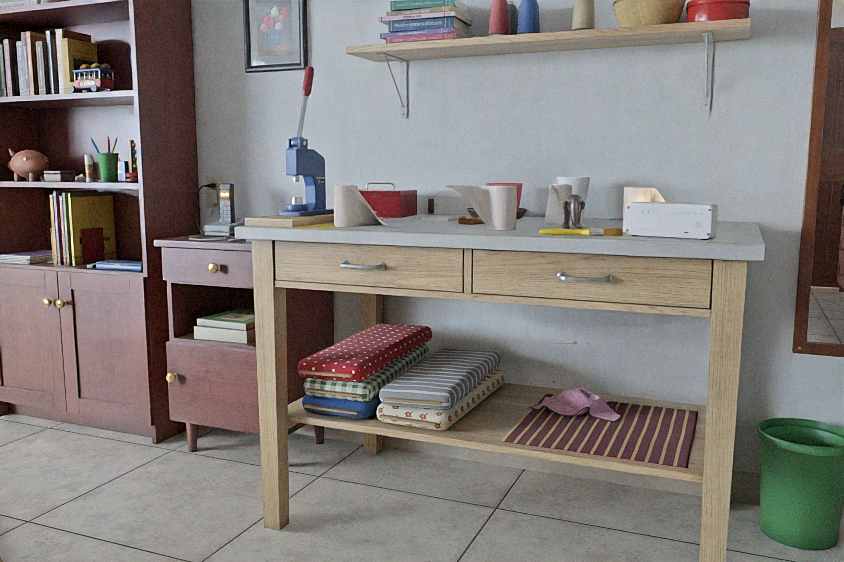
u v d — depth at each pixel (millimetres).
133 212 2865
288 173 1962
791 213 2014
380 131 2445
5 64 2755
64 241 2729
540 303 1628
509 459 2414
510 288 1650
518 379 2376
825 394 2041
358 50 2217
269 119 2600
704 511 1551
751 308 2084
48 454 2519
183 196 2665
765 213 2038
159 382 2607
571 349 2297
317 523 2028
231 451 2546
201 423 2444
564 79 2196
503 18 2073
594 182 2203
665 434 1843
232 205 2540
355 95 2462
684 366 2174
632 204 1591
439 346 2466
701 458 1692
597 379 2278
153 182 2525
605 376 2267
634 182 2159
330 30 2465
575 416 1977
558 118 2218
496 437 1824
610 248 1519
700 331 2144
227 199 2536
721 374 1500
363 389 1929
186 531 1983
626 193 1688
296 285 1863
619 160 2167
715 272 1477
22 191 2936
